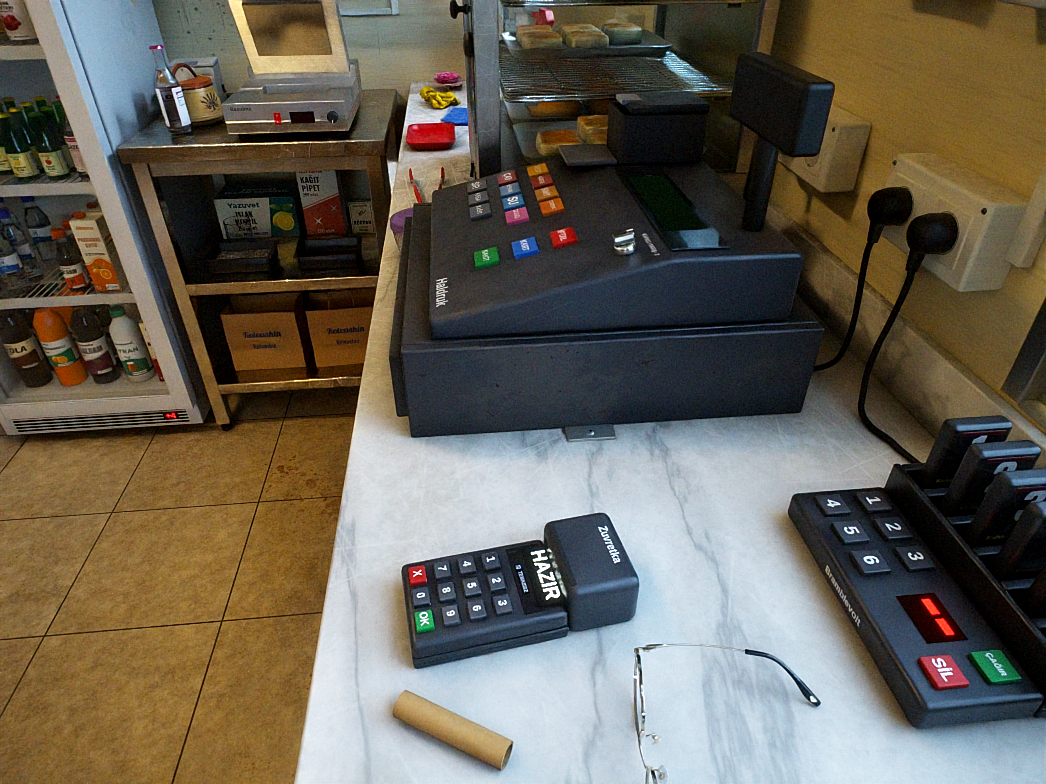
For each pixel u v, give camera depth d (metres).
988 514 0.497
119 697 1.450
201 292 1.916
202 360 2.039
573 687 0.474
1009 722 0.452
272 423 2.231
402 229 1.015
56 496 1.954
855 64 0.818
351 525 0.601
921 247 0.615
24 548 1.794
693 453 0.678
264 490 1.970
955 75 0.658
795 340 0.676
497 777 0.425
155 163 1.714
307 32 1.797
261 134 1.757
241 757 1.345
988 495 0.495
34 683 1.477
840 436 0.699
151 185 1.736
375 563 0.565
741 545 0.579
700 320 0.669
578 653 0.495
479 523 0.602
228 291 1.922
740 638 0.505
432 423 0.691
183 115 1.730
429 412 0.682
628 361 0.671
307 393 2.370
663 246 0.652
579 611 0.491
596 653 0.495
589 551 0.512
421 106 1.919
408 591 0.508
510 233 0.763
